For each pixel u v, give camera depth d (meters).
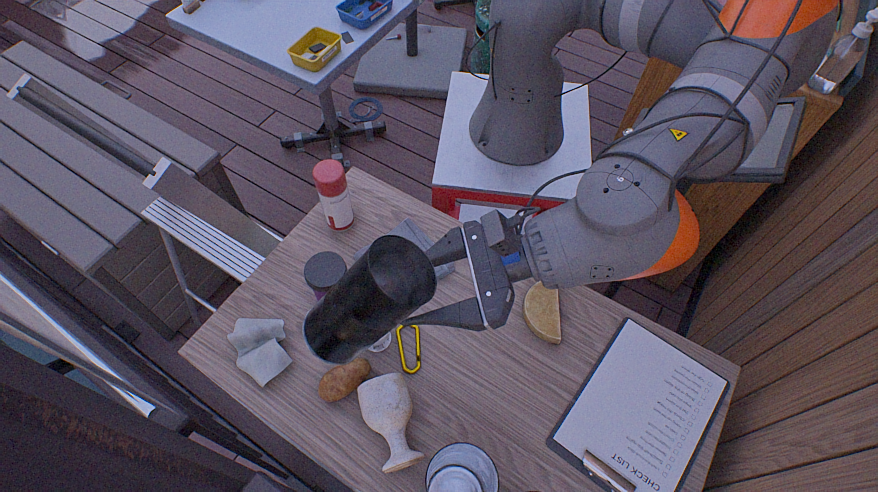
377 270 0.700
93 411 0.386
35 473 0.312
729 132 0.583
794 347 0.905
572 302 1.032
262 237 1.154
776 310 1.070
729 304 1.413
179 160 1.560
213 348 0.981
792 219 1.261
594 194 0.556
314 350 0.700
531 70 0.992
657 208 0.527
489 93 1.134
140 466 0.410
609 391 0.927
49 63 1.830
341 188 1.016
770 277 1.205
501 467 0.861
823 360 0.788
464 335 0.994
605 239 0.562
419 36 2.710
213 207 0.966
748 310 1.235
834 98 1.107
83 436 0.341
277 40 1.628
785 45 0.599
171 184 0.849
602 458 0.862
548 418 0.905
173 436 0.577
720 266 1.718
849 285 0.827
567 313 1.018
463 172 1.186
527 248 0.619
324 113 2.209
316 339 0.688
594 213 0.552
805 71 0.681
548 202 1.168
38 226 1.423
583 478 0.850
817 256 1.007
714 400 0.915
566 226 0.591
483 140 1.225
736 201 1.453
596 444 0.876
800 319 0.939
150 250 1.530
